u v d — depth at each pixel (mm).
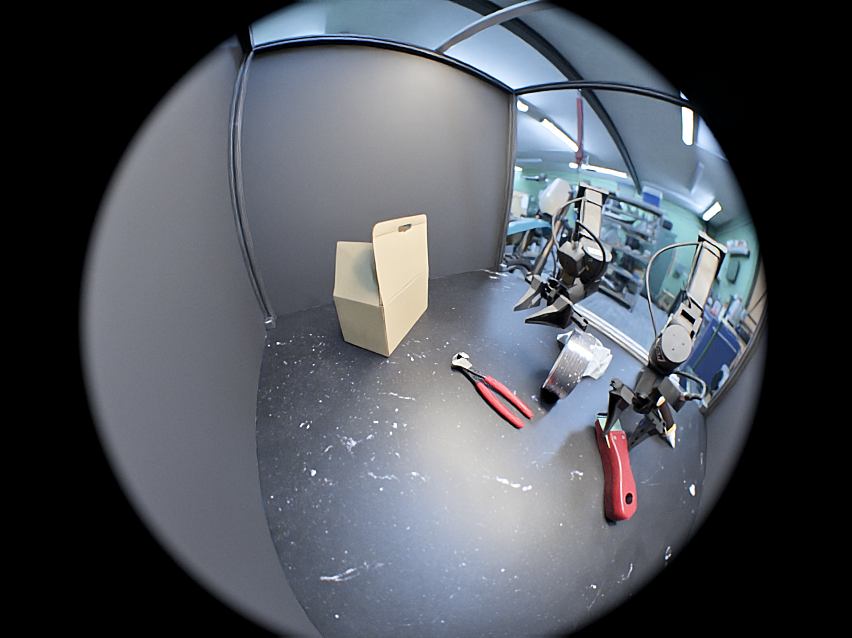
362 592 79
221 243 259
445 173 573
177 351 115
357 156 421
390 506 192
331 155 386
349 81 256
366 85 285
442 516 182
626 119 570
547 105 1132
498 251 890
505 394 336
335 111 307
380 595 79
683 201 1089
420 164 518
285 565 83
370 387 361
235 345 280
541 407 318
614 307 2301
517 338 489
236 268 335
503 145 590
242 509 105
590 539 101
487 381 362
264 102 185
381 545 144
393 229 334
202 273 191
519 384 367
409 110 388
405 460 250
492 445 267
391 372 394
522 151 3297
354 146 399
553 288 314
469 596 78
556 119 1382
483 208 728
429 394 353
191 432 97
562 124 1448
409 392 355
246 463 174
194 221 153
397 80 303
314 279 558
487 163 615
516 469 230
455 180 604
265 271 458
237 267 341
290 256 482
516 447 260
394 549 141
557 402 323
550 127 1610
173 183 75
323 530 147
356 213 519
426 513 185
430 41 467
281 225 423
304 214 443
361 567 112
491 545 140
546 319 317
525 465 233
